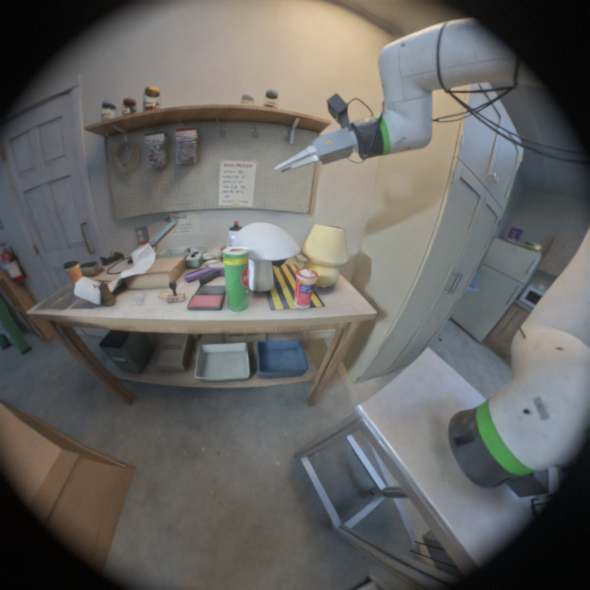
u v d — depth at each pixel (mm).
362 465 587
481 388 974
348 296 612
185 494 437
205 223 875
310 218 977
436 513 79
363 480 569
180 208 758
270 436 813
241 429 827
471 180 399
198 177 691
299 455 646
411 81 119
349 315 508
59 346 850
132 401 775
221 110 459
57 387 577
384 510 408
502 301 1261
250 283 572
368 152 267
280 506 468
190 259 661
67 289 413
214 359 974
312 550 287
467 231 561
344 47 360
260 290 565
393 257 820
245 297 449
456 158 350
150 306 427
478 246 640
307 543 315
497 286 1332
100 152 451
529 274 896
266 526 379
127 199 633
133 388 856
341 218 1004
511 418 85
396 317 811
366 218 1025
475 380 1072
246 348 1022
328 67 440
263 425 872
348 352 1302
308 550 288
